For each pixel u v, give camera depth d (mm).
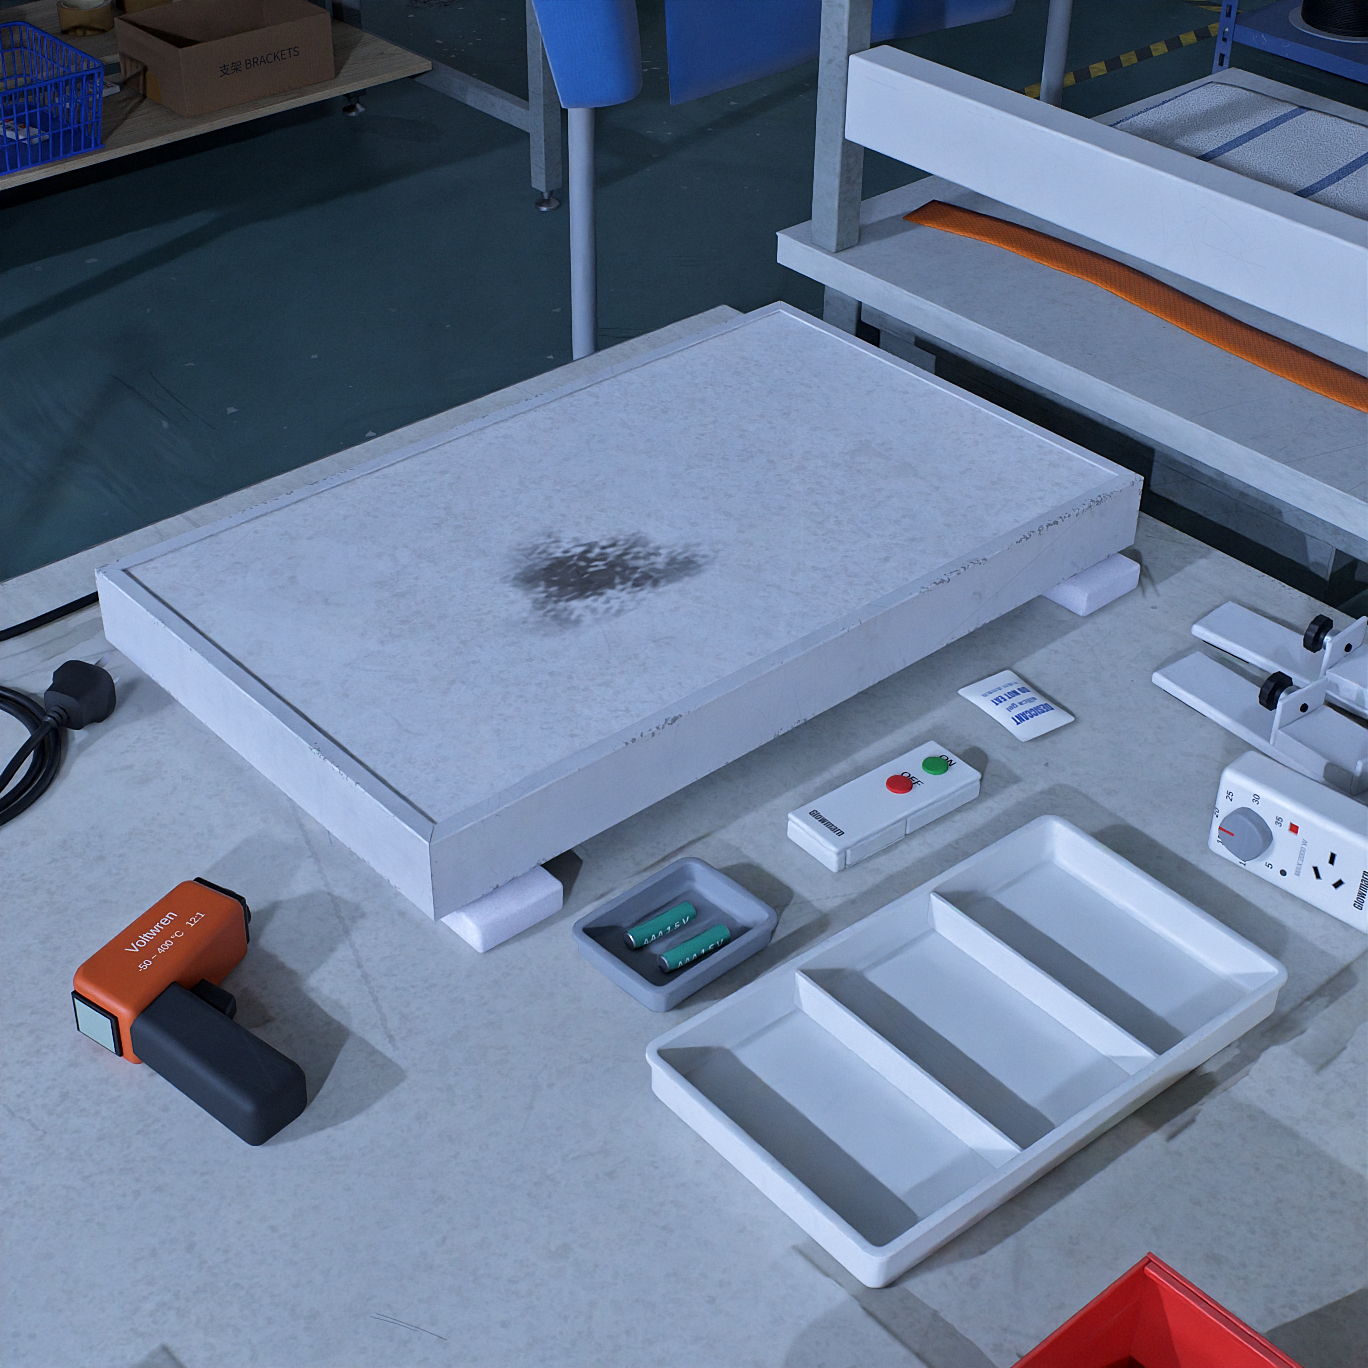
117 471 3038
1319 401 1593
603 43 1872
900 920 1184
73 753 1329
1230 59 4469
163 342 3364
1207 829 1281
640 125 4125
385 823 1177
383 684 1269
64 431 3130
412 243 3673
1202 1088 1109
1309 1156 1072
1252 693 1373
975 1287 1005
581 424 1527
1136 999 1157
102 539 2890
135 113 3652
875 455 1496
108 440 3110
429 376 3279
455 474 1469
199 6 3795
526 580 1359
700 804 1295
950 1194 1045
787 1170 1023
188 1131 1078
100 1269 1007
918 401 1560
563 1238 1026
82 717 1332
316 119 4137
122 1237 1023
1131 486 1466
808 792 1306
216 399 3213
